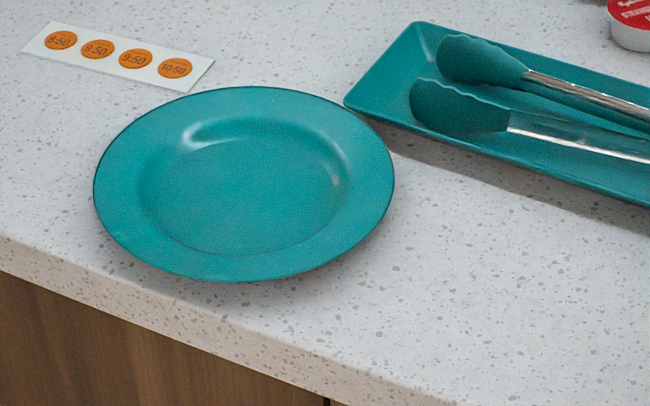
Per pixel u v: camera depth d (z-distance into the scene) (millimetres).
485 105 718
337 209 679
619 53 814
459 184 711
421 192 706
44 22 845
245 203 691
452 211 693
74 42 821
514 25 839
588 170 711
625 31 809
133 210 671
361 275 655
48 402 835
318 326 627
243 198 695
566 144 719
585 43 823
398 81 773
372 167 696
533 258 664
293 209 687
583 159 719
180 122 730
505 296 642
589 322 628
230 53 813
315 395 684
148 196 690
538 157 720
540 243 673
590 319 629
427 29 802
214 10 854
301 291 646
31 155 732
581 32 833
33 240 675
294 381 636
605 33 833
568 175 685
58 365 797
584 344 616
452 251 669
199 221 680
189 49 817
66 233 680
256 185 703
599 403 586
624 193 673
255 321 629
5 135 748
